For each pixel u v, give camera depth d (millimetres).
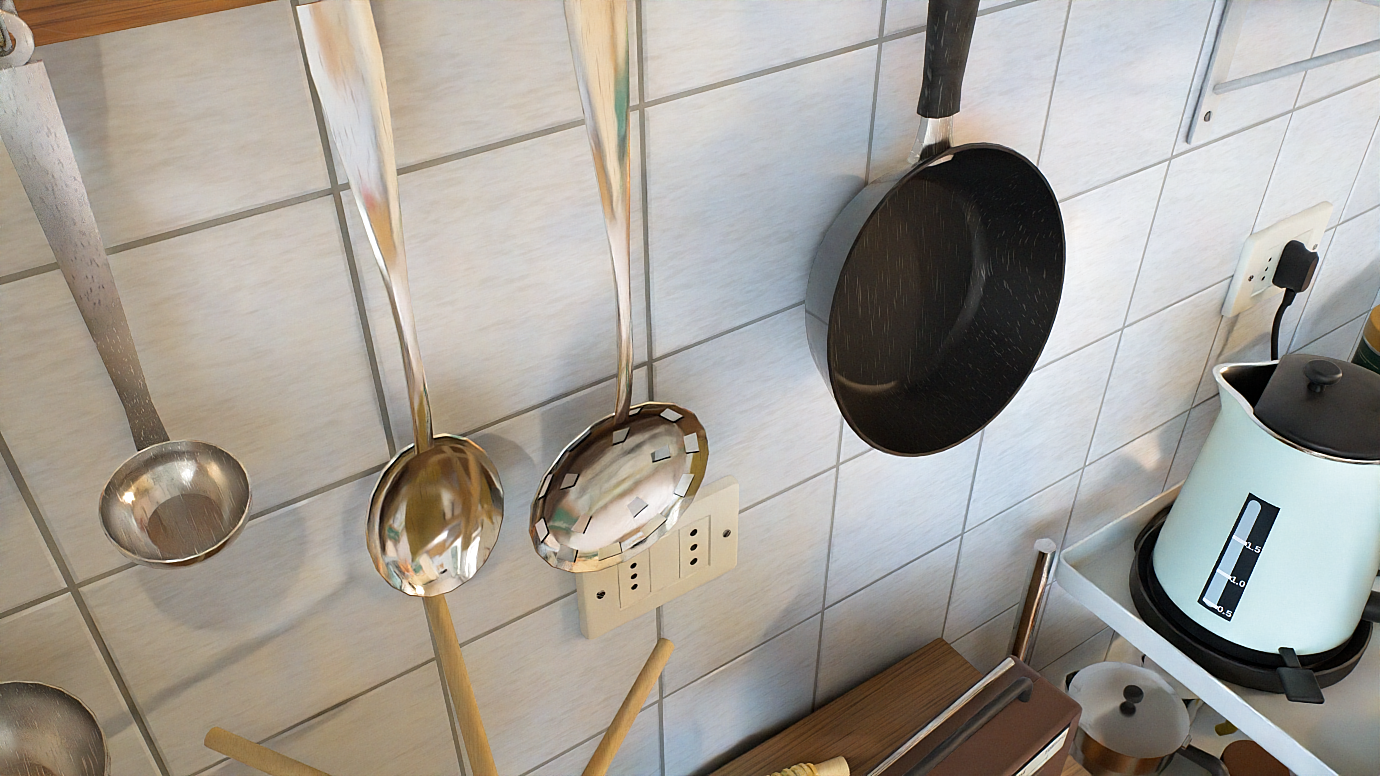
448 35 456
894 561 888
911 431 656
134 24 374
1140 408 996
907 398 677
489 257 522
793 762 874
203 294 453
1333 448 759
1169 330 950
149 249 432
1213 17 753
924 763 700
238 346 474
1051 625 1140
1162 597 907
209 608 535
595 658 730
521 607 664
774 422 709
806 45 565
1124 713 1036
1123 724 1028
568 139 514
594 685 745
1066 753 795
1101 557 978
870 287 643
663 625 755
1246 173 885
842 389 649
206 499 453
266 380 490
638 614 716
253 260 458
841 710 913
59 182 359
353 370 513
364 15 383
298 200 457
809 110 588
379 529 511
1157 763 1018
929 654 957
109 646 515
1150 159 797
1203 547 855
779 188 605
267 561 541
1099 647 1252
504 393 570
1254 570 825
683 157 557
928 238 655
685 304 610
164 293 444
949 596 978
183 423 478
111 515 430
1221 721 1255
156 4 375
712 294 618
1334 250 1057
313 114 442
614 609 699
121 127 404
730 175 580
